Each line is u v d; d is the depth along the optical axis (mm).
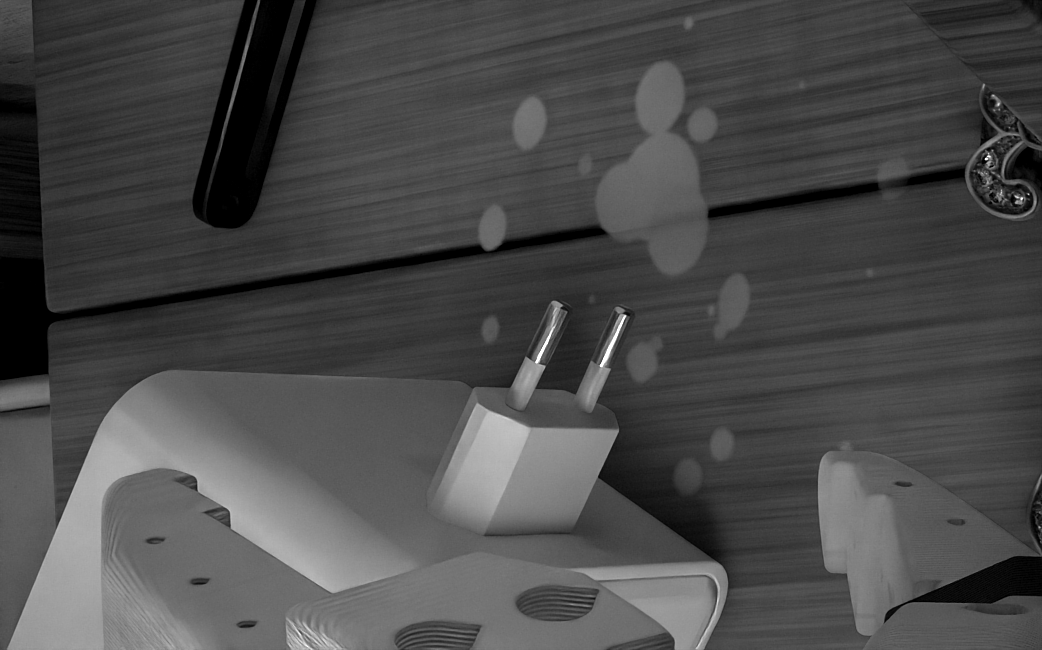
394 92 534
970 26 273
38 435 1010
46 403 1011
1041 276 448
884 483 247
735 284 484
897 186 478
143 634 224
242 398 447
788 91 479
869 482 247
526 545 438
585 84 506
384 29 536
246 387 453
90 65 586
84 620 439
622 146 500
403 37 533
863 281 468
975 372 454
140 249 574
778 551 476
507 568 196
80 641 440
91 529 439
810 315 474
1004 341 451
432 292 526
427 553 416
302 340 546
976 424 454
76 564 441
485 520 433
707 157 489
